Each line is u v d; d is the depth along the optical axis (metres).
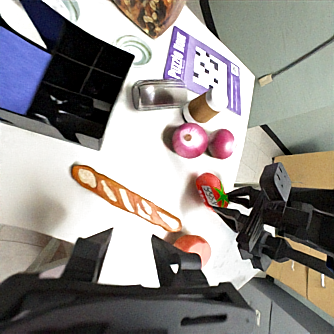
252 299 1.241
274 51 1.037
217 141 0.329
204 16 1.400
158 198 0.328
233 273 0.623
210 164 0.389
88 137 0.186
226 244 0.601
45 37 0.199
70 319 0.054
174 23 0.366
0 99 0.185
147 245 0.313
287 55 0.985
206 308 0.070
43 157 0.238
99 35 0.281
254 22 1.080
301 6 0.891
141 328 0.062
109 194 0.264
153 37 0.324
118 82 0.214
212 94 0.264
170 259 0.125
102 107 0.209
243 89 0.472
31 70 0.200
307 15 0.880
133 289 0.079
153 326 0.064
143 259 0.308
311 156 1.326
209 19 1.368
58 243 0.546
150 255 0.314
